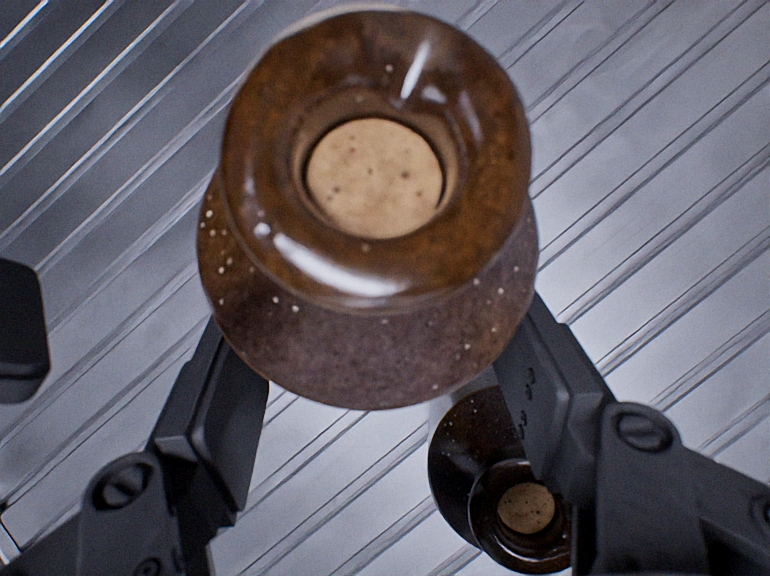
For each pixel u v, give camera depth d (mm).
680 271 271
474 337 77
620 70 278
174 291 325
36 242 327
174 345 312
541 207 282
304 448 299
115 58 322
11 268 79
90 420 319
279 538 299
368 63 53
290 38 51
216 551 304
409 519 300
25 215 330
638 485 63
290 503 298
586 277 278
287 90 51
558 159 282
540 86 284
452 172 54
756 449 263
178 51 316
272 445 301
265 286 72
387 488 290
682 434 269
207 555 80
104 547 61
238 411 95
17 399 65
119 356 316
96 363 318
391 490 290
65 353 322
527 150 51
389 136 60
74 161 324
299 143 54
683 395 270
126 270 317
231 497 87
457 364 77
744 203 267
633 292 274
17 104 339
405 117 60
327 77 52
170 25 317
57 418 321
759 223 266
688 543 56
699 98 272
